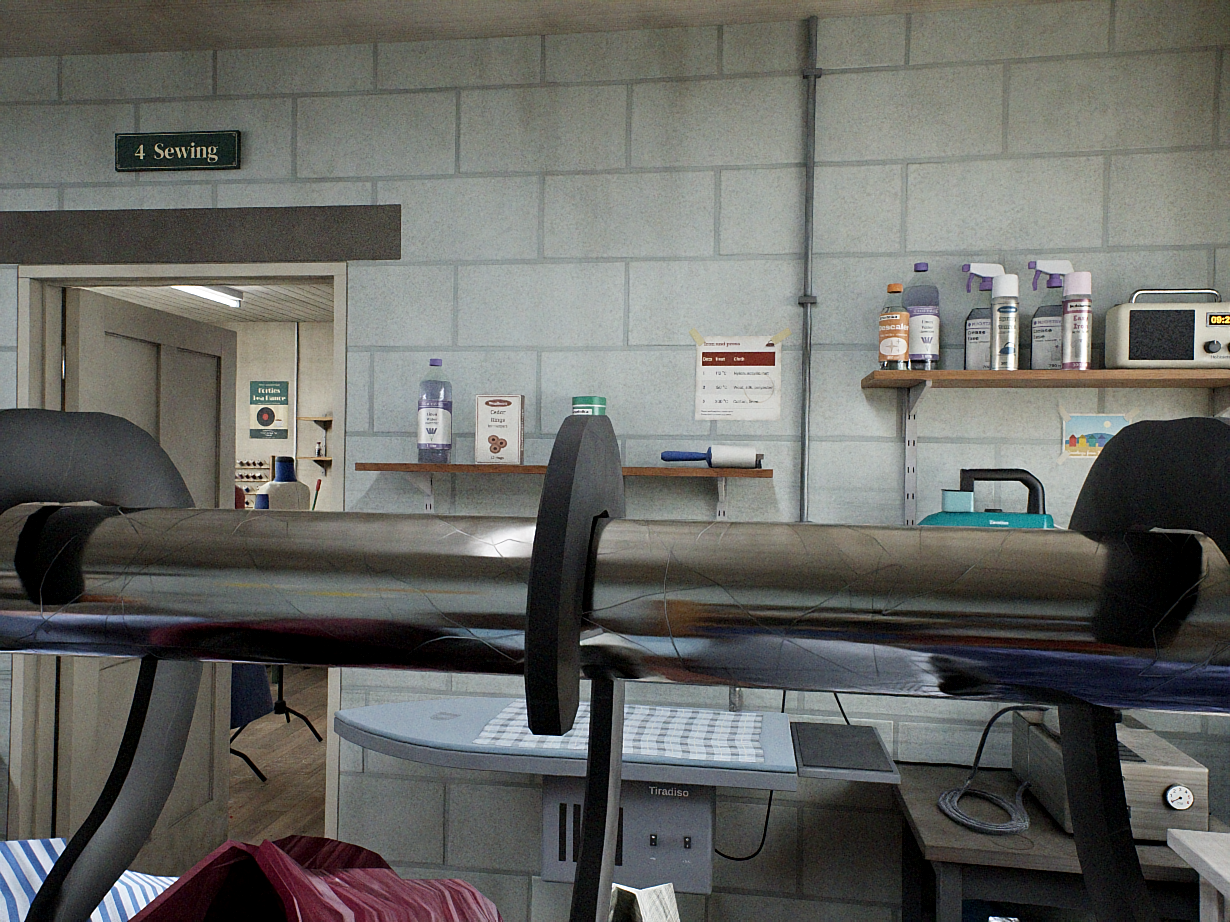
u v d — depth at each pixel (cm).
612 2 220.1
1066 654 12.1
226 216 249.7
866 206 225.4
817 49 227.1
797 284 227.9
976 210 221.7
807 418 225.3
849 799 226.0
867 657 12.6
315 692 596.5
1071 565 12.4
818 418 227.1
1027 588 12.3
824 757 189.4
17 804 259.0
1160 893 173.6
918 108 223.7
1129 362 201.8
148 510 15.0
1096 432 217.4
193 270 251.5
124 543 14.3
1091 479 15.3
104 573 14.2
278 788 423.7
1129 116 216.8
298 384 672.9
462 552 13.5
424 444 230.0
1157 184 215.9
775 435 228.7
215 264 250.5
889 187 224.6
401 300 242.9
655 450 233.0
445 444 231.1
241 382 679.4
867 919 225.4
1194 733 214.8
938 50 222.9
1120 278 217.0
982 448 221.5
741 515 229.8
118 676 292.9
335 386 245.5
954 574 12.5
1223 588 12.0
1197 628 11.9
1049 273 210.8
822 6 220.9
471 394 240.2
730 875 230.4
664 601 12.9
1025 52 220.1
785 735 201.4
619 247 234.3
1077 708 15.7
